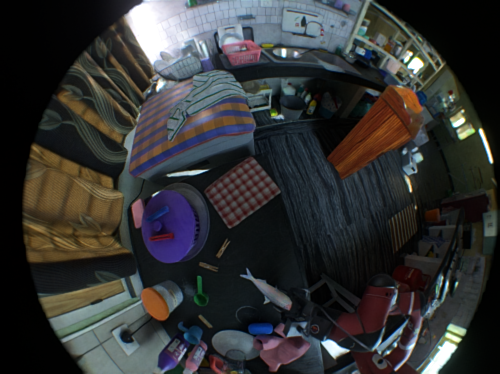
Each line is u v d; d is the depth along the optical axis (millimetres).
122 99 259
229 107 397
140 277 427
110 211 290
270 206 459
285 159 1342
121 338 147
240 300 421
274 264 436
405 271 897
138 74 308
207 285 428
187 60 379
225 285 428
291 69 608
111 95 184
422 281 618
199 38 401
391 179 1317
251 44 513
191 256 422
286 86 1051
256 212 457
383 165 1341
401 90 325
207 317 410
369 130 651
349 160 1039
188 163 512
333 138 1378
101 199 245
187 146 405
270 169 474
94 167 230
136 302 333
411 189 1299
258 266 436
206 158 532
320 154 1349
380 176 1320
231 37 469
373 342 115
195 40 407
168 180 570
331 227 1257
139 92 362
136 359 137
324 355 538
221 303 419
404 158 1283
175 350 285
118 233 362
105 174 300
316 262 1219
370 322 151
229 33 426
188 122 389
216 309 416
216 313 413
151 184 712
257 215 456
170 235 325
